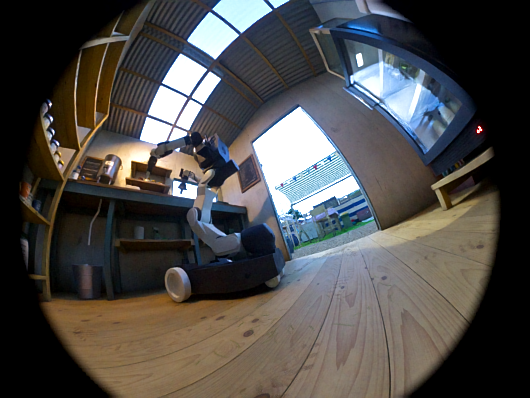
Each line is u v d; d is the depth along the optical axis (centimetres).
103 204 68.5
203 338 19.4
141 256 96.4
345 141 104.2
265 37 72.6
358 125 93.8
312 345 12.7
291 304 31.6
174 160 177.4
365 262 39.2
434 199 45.7
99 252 60.8
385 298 14.7
